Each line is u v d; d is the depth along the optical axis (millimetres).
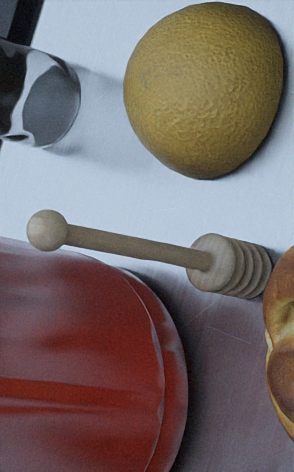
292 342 376
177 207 466
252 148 443
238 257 421
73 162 503
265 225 439
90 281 427
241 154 443
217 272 417
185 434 448
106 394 406
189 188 463
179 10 453
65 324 398
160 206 471
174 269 462
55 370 388
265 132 441
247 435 432
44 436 385
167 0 483
